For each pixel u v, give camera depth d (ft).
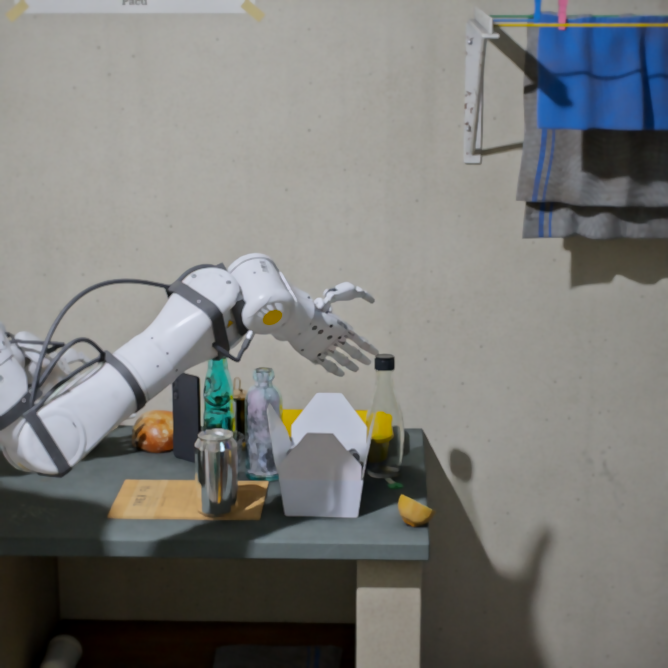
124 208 9.157
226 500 7.875
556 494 9.481
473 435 9.411
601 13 8.775
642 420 9.346
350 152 9.023
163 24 8.888
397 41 8.859
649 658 9.719
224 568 9.687
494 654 9.755
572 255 9.118
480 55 8.020
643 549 9.545
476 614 9.694
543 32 7.884
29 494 8.283
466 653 9.761
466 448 9.433
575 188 8.485
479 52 8.015
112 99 9.004
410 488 8.361
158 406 9.446
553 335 9.240
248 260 7.079
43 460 6.459
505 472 9.460
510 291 9.186
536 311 9.209
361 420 8.456
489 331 9.250
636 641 9.695
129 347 6.787
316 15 8.841
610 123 7.962
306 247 9.170
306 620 9.750
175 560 9.687
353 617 9.732
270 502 8.157
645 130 8.459
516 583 9.633
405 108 8.949
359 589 7.816
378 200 9.085
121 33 8.910
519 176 8.538
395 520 7.899
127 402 6.690
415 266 9.172
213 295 6.897
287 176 9.072
